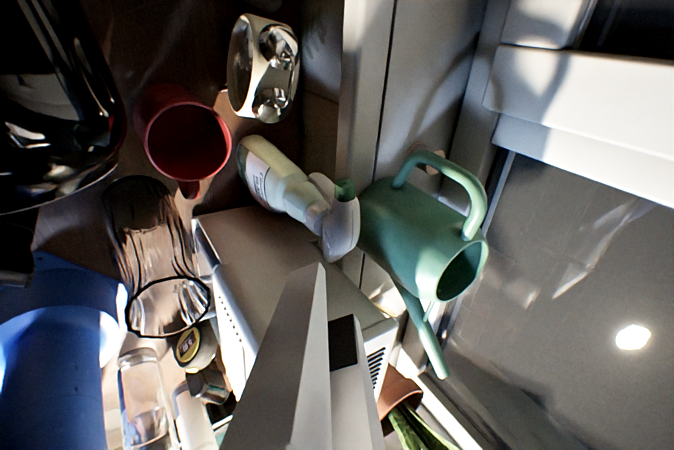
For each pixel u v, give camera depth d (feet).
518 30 1.028
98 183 1.270
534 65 1.016
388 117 1.192
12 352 1.103
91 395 1.040
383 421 1.869
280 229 1.487
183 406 1.915
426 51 1.140
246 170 1.415
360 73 1.044
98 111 0.796
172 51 1.193
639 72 0.822
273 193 1.234
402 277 1.122
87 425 0.947
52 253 1.302
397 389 1.673
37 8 0.656
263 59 1.022
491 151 1.322
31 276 0.838
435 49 1.157
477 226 0.985
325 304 0.505
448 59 1.211
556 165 1.106
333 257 1.074
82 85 0.752
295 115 1.572
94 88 0.784
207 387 1.780
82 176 0.831
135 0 1.074
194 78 1.272
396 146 1.285
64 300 1.193
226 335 1.236
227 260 1.270
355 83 1.059
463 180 0.957
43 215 1.225
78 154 0.773
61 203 1.237
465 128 1.355
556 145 1.087
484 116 1.272
